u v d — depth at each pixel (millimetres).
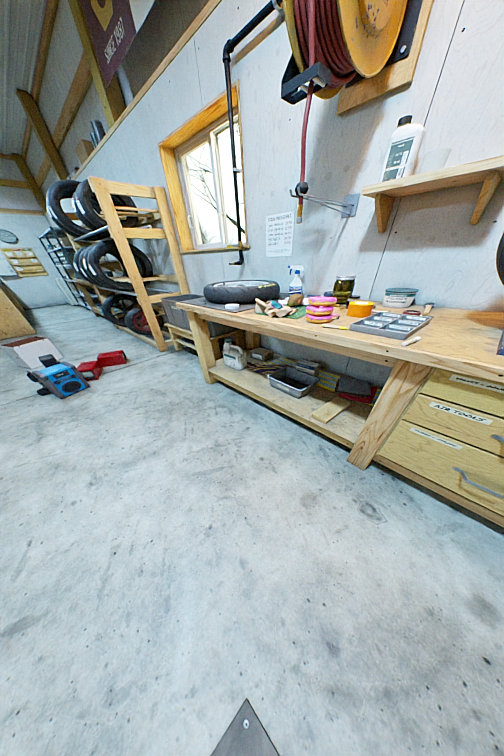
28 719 517
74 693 545
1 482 1091
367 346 666
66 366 1709
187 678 557
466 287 907
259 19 880
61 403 1689
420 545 784
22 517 934
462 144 735
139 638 620
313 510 906
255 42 959
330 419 1120
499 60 622
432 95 725
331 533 829
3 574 763
